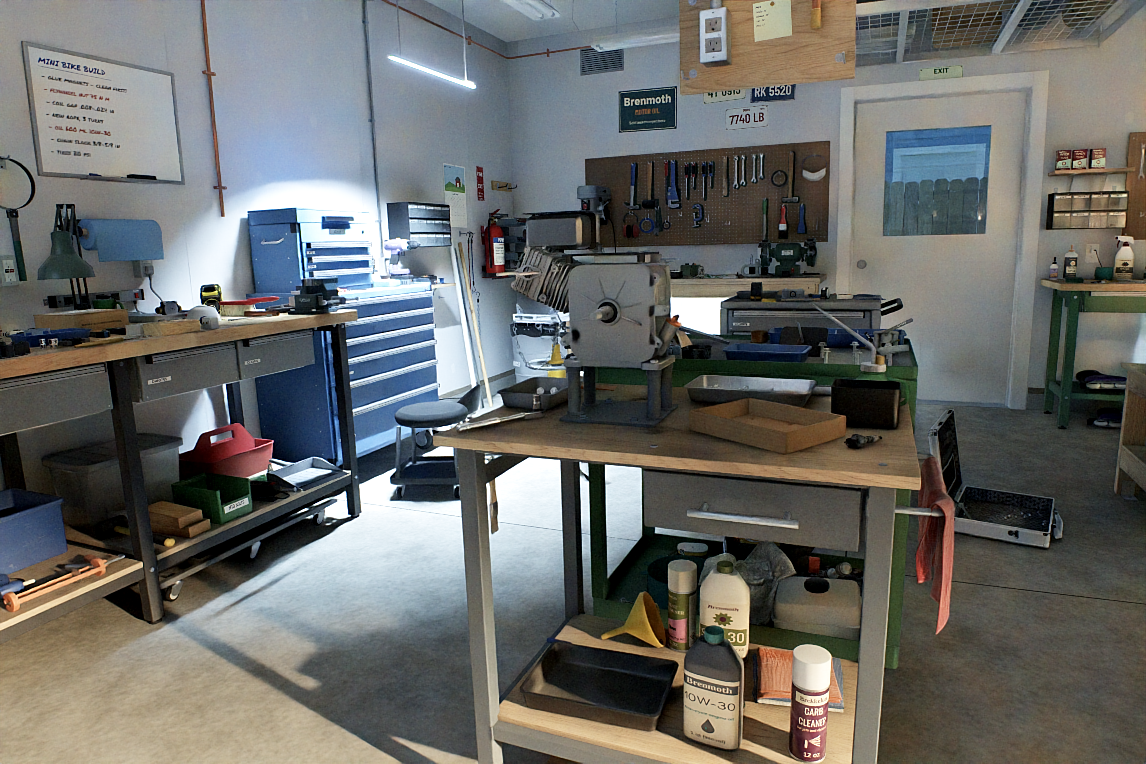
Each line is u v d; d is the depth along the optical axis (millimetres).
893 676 1852
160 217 2964
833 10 1409
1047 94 4300
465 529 1339
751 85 1495
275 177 3533
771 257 5137
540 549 2732
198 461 2829
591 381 1465
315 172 3786
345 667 1975
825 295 3268
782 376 1617
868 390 1235
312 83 3729
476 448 1261
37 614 1888
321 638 2129
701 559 2035
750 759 1275
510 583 2459
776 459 1090
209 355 2355
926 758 1546
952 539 1114
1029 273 4515
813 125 4869
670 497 1170
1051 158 4364
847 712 1393
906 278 4899
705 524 1155
